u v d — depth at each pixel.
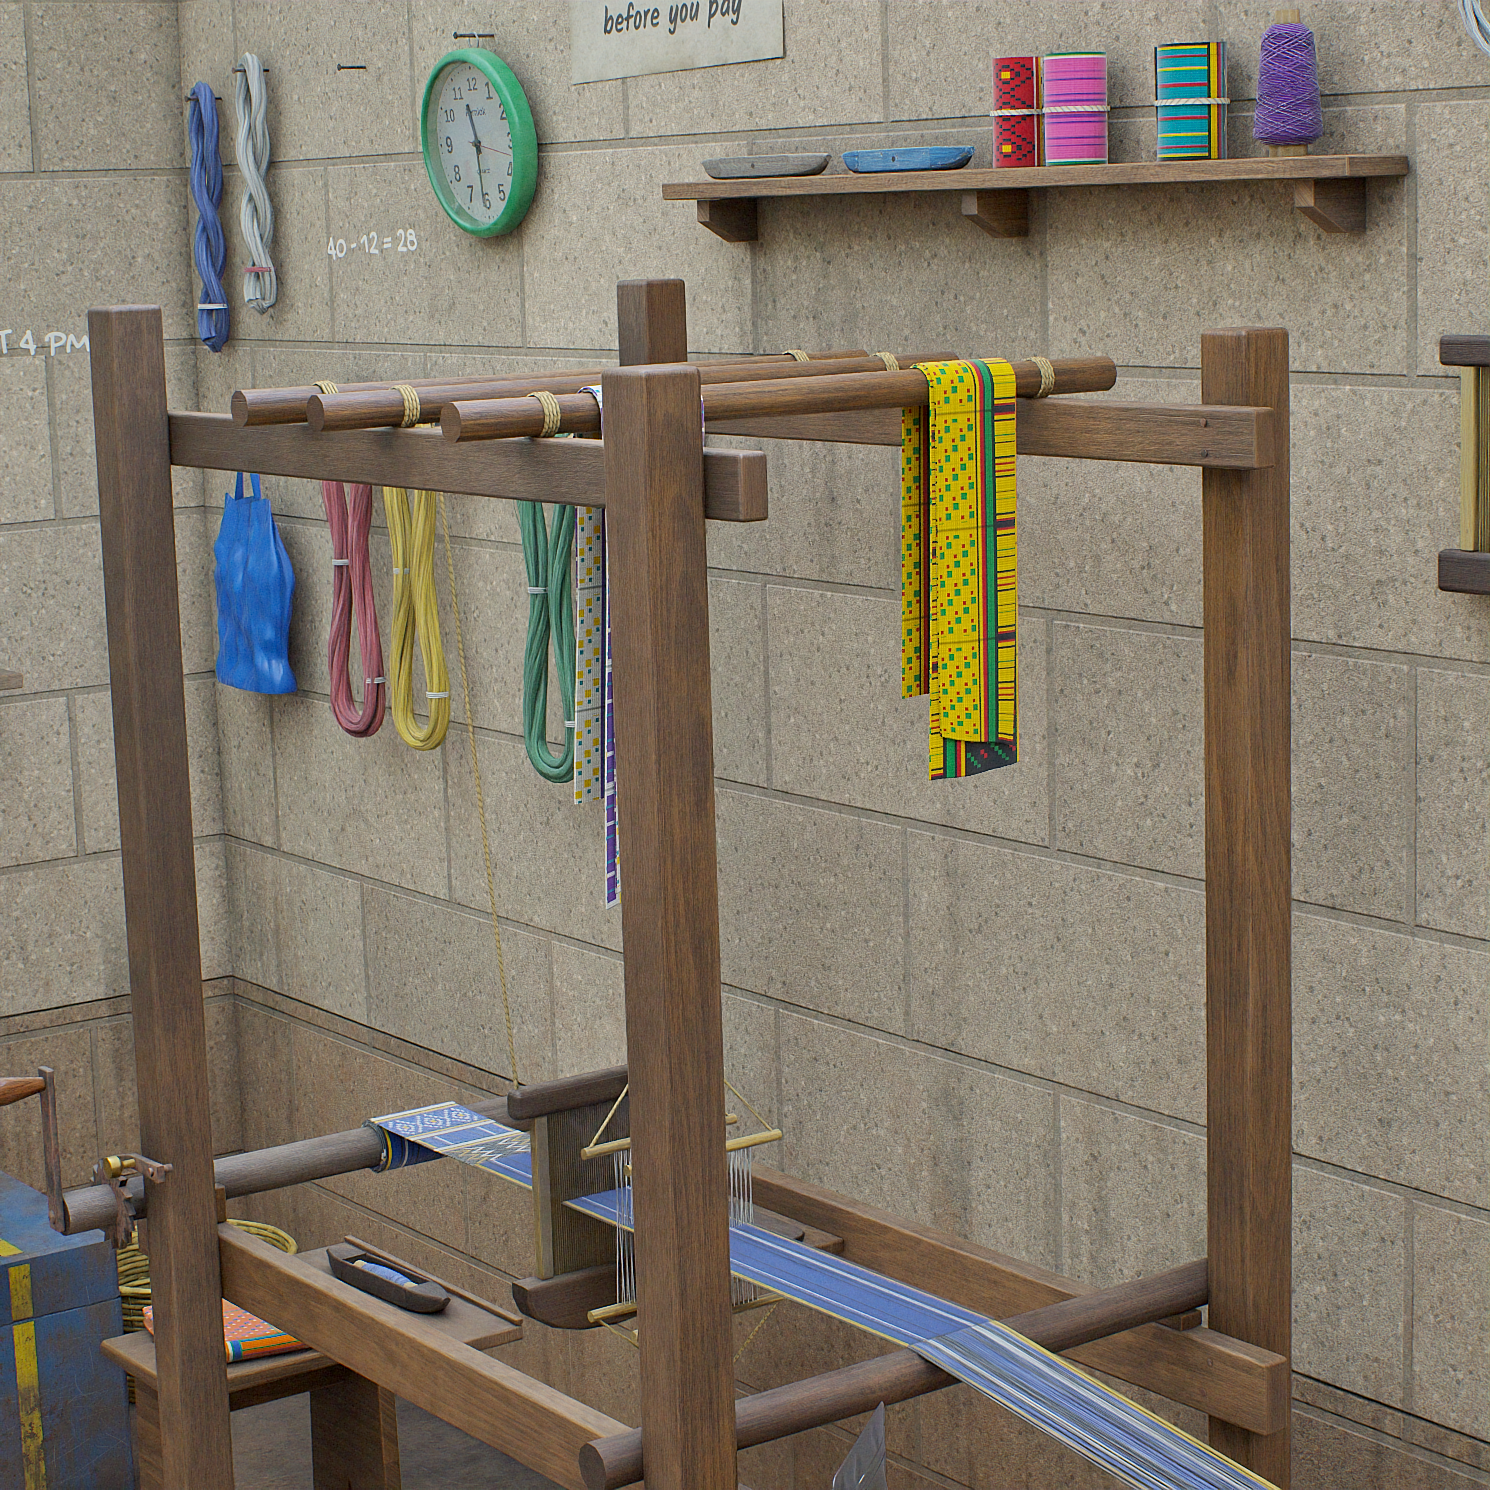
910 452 2.752
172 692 3.029
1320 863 2.818
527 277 3.741
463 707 3.980
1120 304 2.937
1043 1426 2.493
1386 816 2.748
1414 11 2.610
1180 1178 3.017
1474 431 2.573
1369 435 2.709
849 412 2.998
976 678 2.773
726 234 3.347
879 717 3.304
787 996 3.496
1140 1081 3.046
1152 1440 2.478
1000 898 3.182
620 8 3.520
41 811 4.397
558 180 3.663
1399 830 2.737
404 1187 4.260
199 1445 3.139
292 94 4.142
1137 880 3.015
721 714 3.532
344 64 4.024
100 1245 3.937
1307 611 2.794
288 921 4.436
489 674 3.920
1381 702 2.736
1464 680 2.657
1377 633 2.730
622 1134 3.062
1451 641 2.664
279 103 4.173
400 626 3.959
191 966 3.074
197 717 4.523
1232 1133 2.738
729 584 3.489
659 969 2.337
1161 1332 2.799
